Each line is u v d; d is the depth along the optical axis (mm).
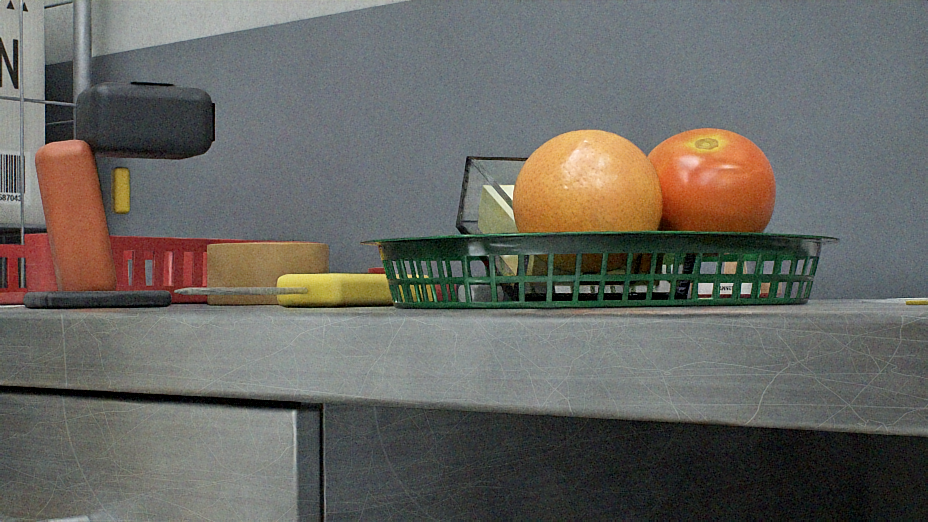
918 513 1258
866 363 503
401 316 640
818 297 1318
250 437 718
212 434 736
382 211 1658
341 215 1699
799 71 1332
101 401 794
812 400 516
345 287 893
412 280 746
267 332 693
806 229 1326
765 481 1014
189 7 1877
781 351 523
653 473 915
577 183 722
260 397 698
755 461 1005
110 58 1976
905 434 496
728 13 1379
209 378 719
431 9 1614
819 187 1319
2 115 1900
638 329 562
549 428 840
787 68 1340
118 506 783
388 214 1652
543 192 730
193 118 1110
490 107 1560
